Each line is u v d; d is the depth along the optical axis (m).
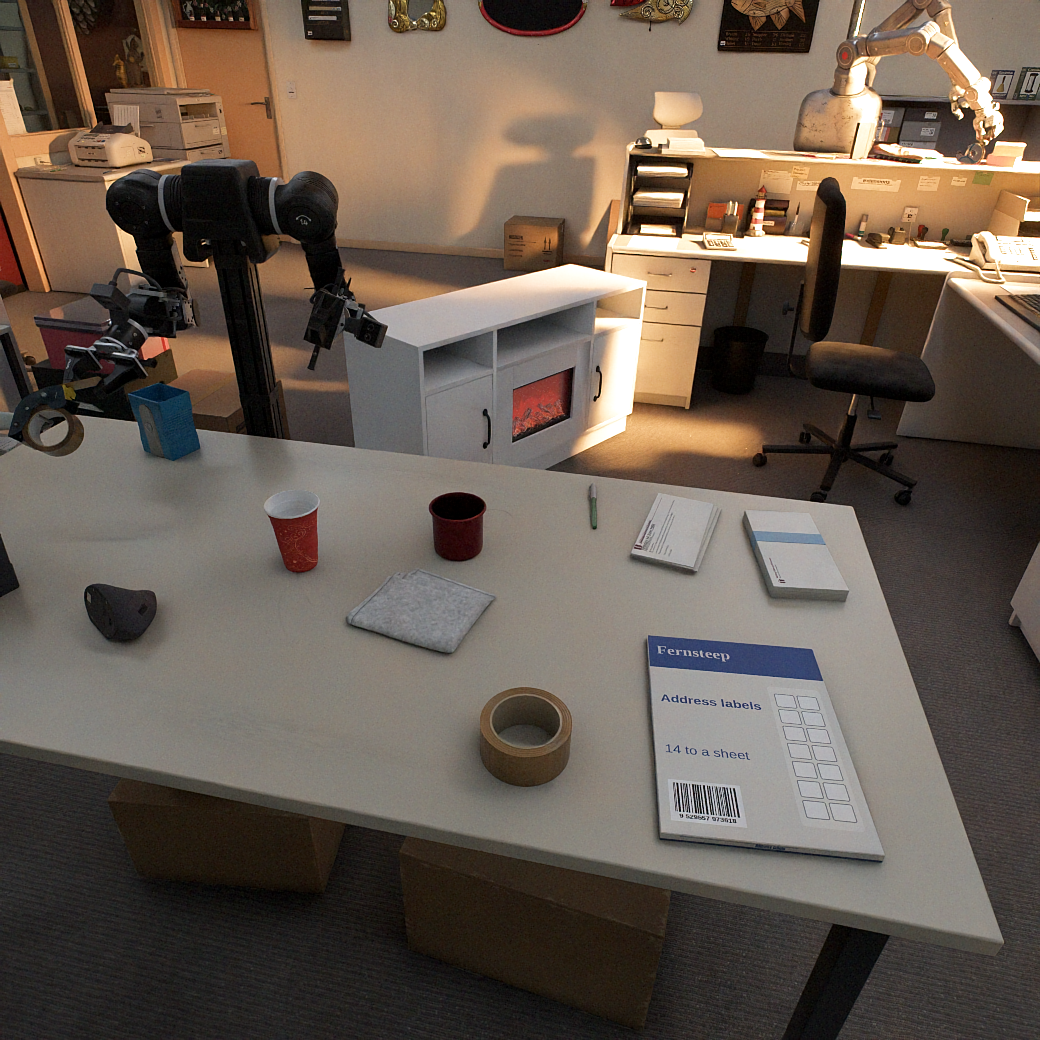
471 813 0.771
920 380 2.613
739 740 0.848
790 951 1.387
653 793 0.798
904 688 0.943
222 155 5.749
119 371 1.212
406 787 0.797
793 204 3.532
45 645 0.973
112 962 1.342
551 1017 1.282
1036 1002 1.321
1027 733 1.861
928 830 0.767
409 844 1.226
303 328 4.490
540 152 5.747
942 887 0.714
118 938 1.378
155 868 1.460
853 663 0.981
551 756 0.787
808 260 2.592
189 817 1.361
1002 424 3.233
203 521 1.240
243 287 1.429
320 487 1.347
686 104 4.737
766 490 2.902
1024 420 3.206
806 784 0.798
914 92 5.075
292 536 1.079
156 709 0.883
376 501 1.310
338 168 6.121
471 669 0.954
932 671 2.046
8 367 2.871
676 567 1.153
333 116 5.921
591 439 3.175
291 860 1.406
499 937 1.248
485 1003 1.298
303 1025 1.262
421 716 0.884
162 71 5.840
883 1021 1.289
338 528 1.232
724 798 0.780
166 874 1.468
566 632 1.020
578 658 0.976
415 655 0.974
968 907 0.697
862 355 2.796
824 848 0.733
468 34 5.438
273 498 1.102
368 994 1.306
